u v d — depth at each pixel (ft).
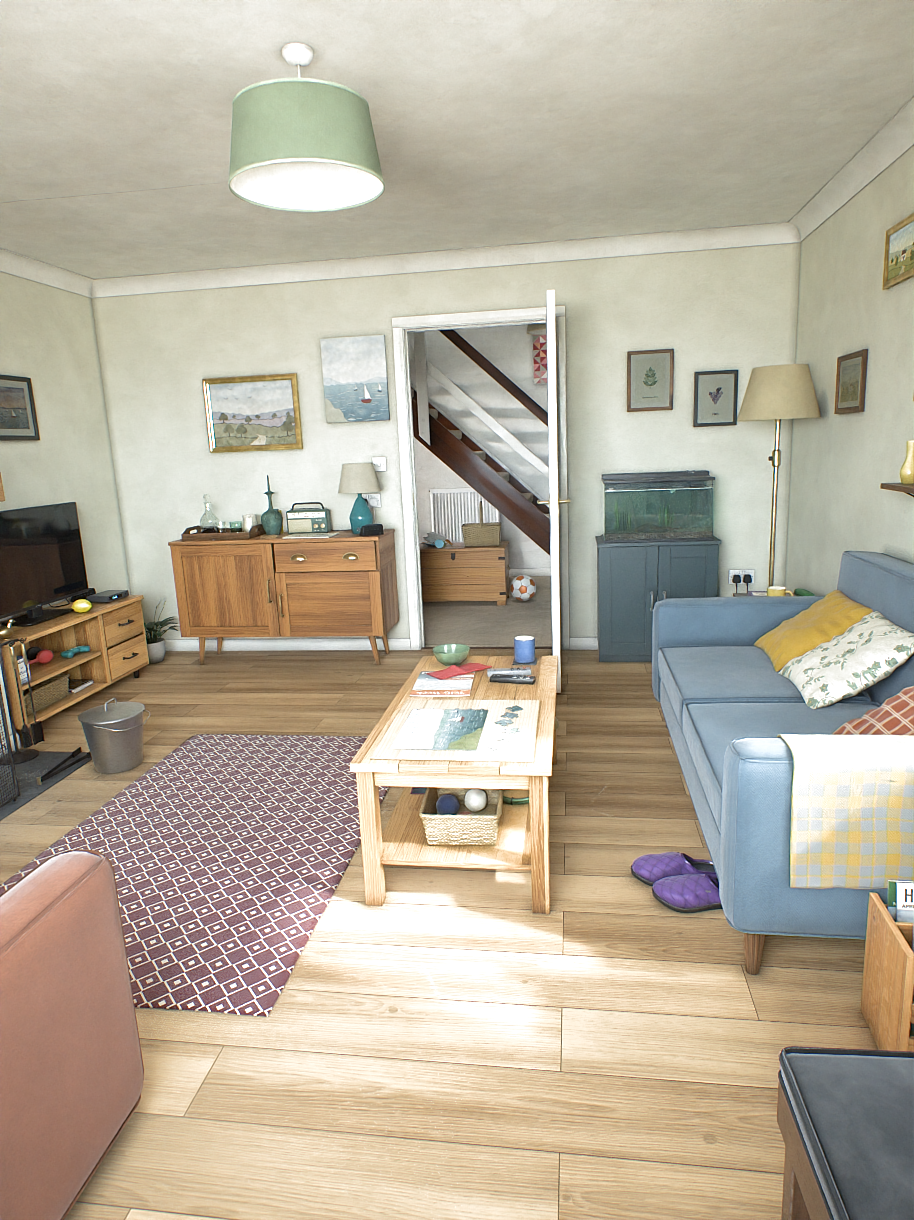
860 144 9.964
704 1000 5.934
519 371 23.570
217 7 6.278
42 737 11.649
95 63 7.081
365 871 7.279
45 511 13.475
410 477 15.730
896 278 9.640
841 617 9.357
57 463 14.795
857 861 5.667
